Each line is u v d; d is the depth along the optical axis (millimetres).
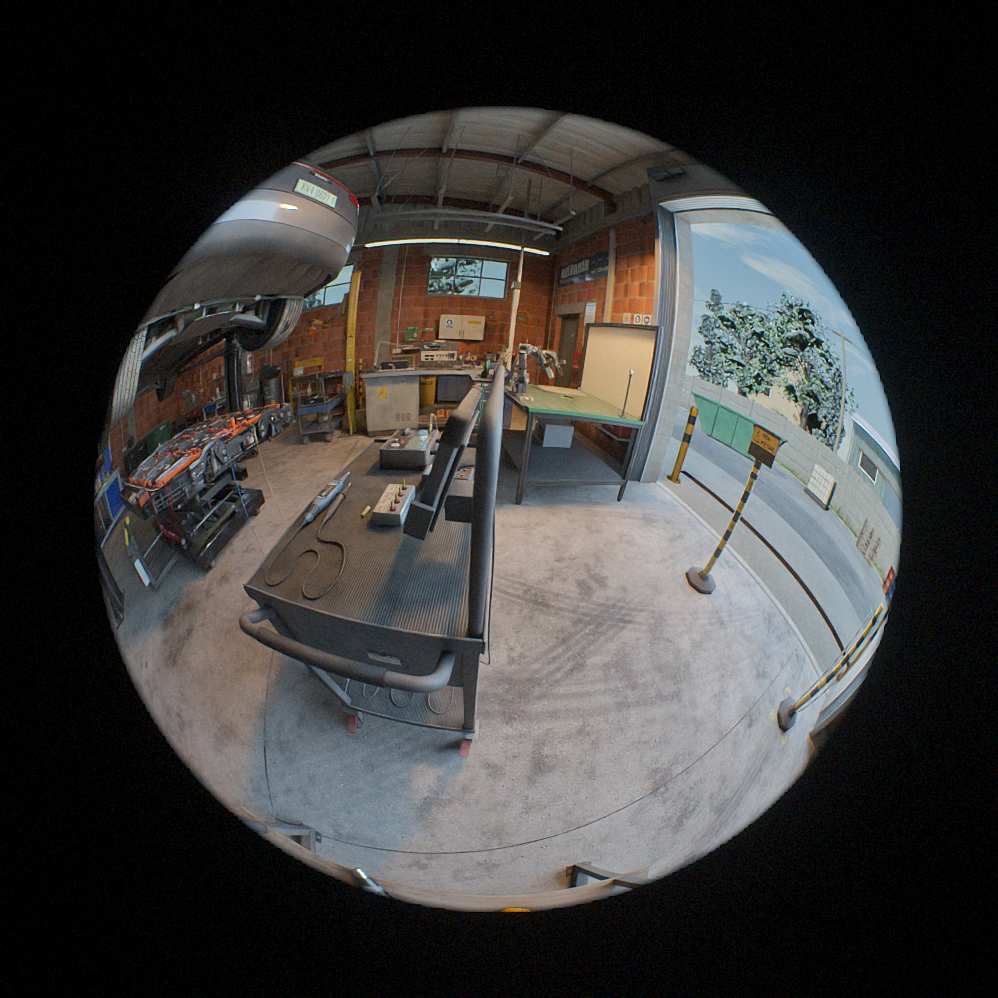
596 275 3032
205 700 486
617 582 1695
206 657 708
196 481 782
